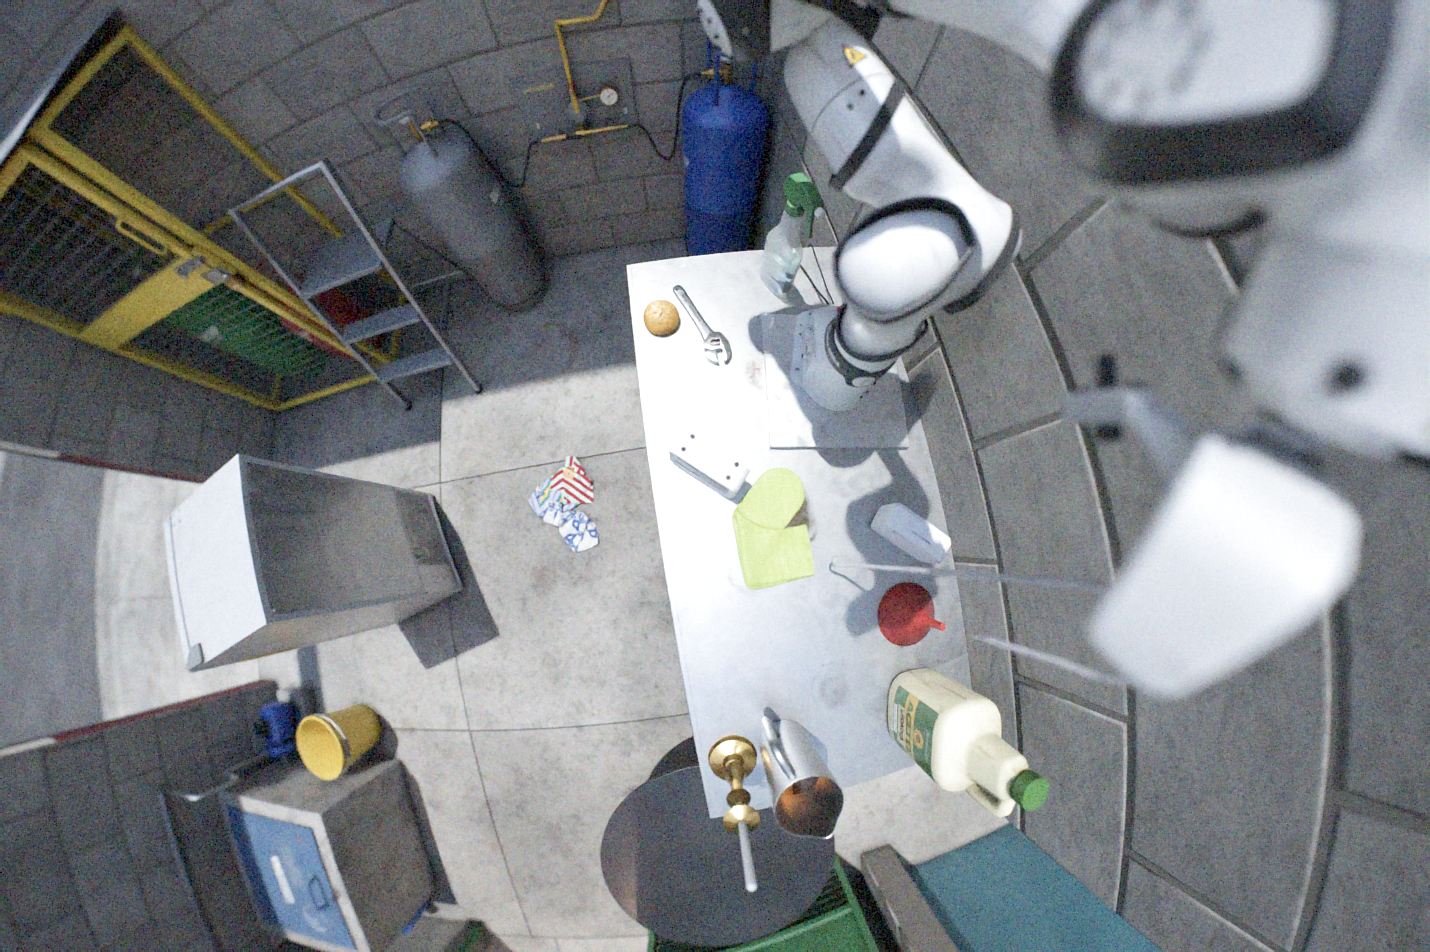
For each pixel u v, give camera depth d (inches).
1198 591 2.55
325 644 51.17
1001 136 12.95
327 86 24.91
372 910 29.97
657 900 33.40
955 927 33.36
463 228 42.08
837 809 15.41
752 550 23.46
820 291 28.17
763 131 38.77
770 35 9.41
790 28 9.28
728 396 26.09
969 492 22.06
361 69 25.09
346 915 27.03
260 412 55.17
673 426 25.54
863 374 20.57
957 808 49.92
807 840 35.75
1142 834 8.80
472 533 56.80
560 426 60.81
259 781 33.72
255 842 27.43
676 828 35.74
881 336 16.47
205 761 30.39
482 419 60.57
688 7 29.12
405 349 62.79
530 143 41.42
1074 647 14.22
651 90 39.12
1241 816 5.27
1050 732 15.26
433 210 37.82
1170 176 2.63
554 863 46.22
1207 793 6.71
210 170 25.28
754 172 44.63
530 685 52.58
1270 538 1.98
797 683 22.56
